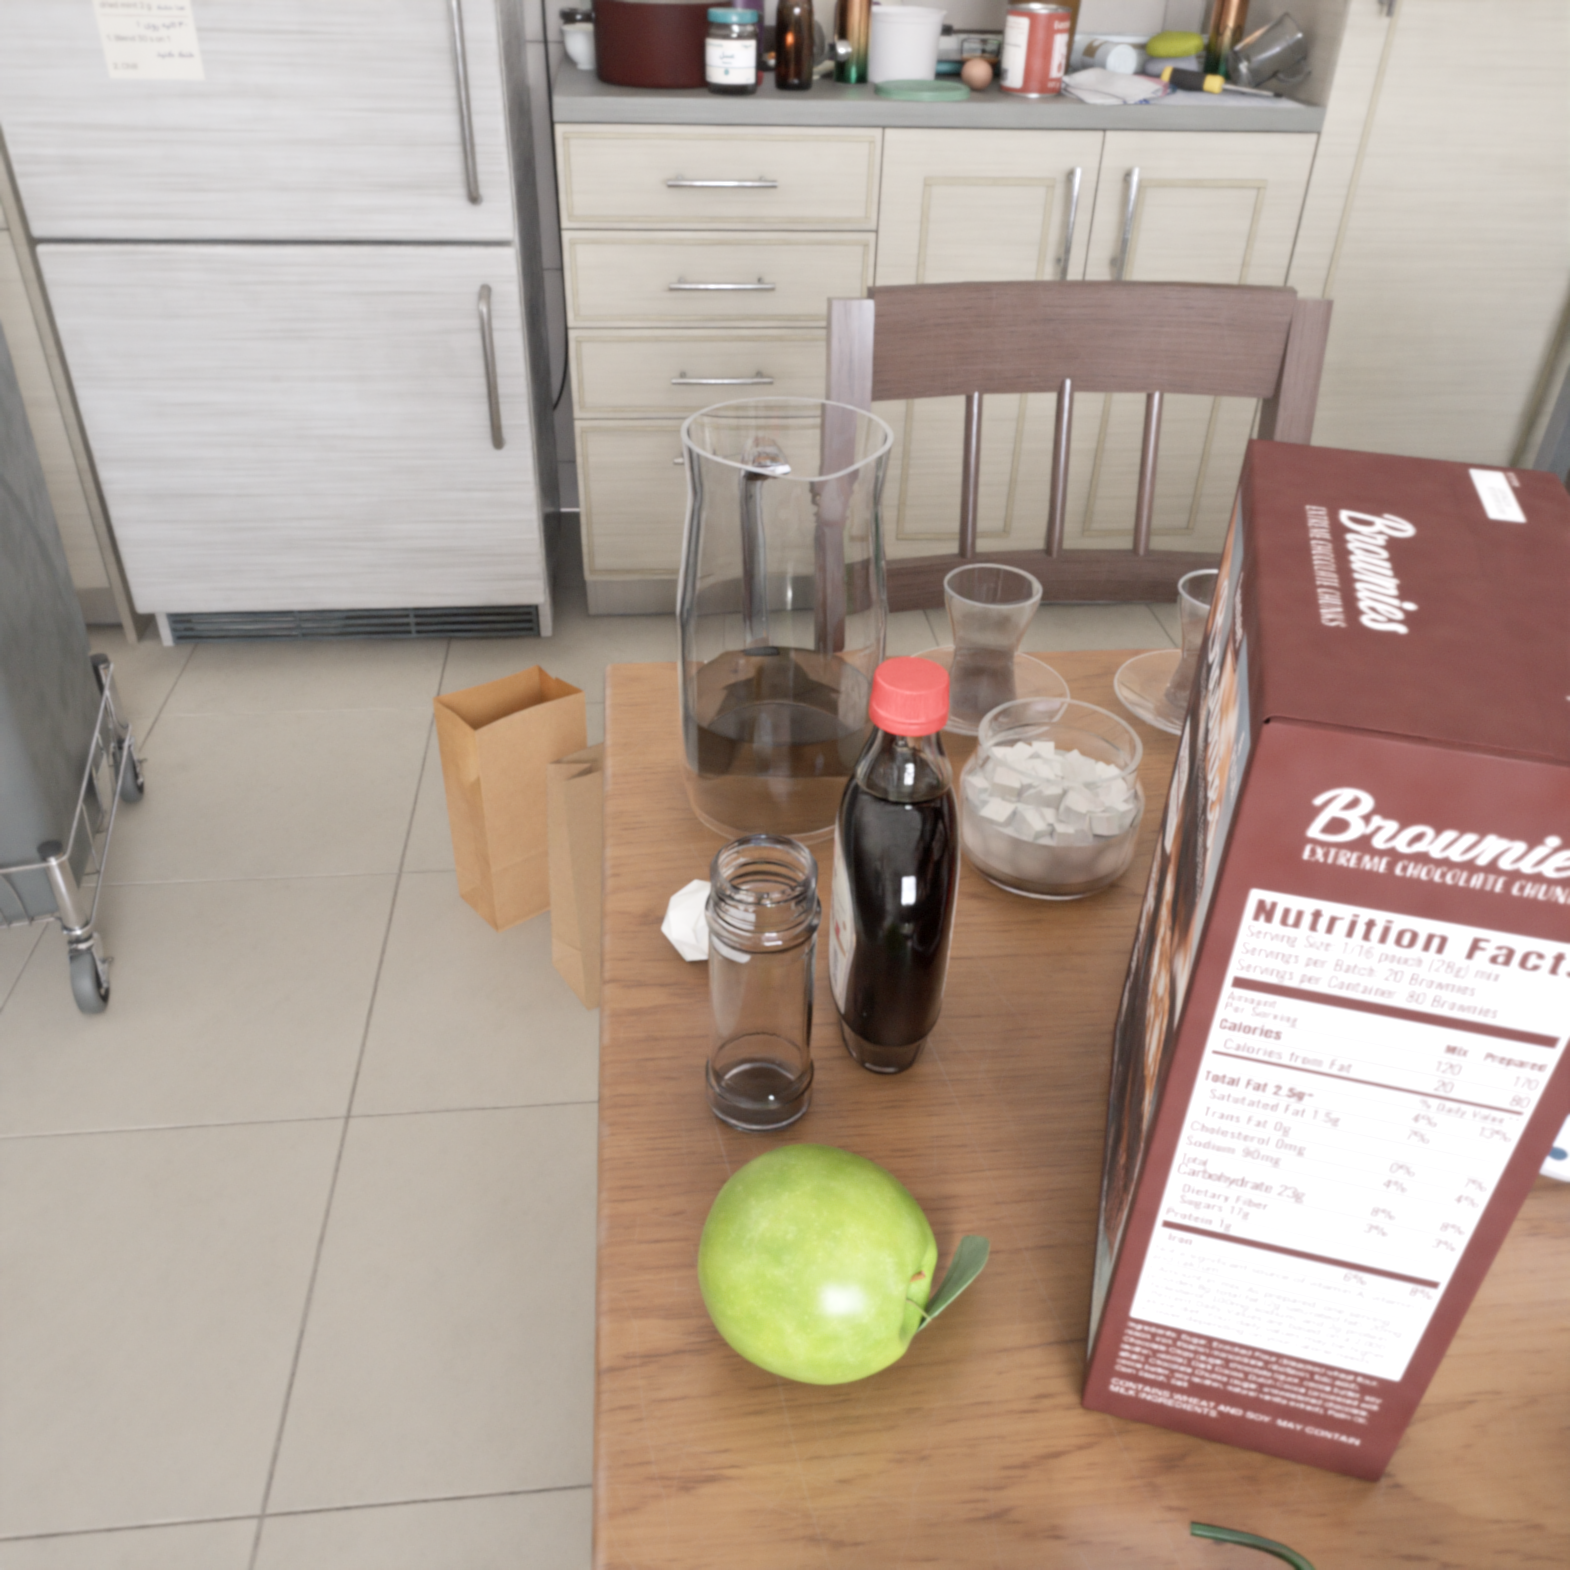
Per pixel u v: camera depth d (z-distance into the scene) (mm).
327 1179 1459
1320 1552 431
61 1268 1359
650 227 2104
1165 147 2118
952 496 2415
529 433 2185
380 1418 1238
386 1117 1532
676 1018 621
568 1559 1140
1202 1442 460
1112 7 2525
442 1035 1641
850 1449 454
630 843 730
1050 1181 549
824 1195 446
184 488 2173
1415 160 2169
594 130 2018
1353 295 2284
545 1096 1565
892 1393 471
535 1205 1438
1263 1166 384
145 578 2252
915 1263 445
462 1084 1576
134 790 1982
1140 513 1209
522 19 2338
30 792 1537
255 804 2026
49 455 2216
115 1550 1137
